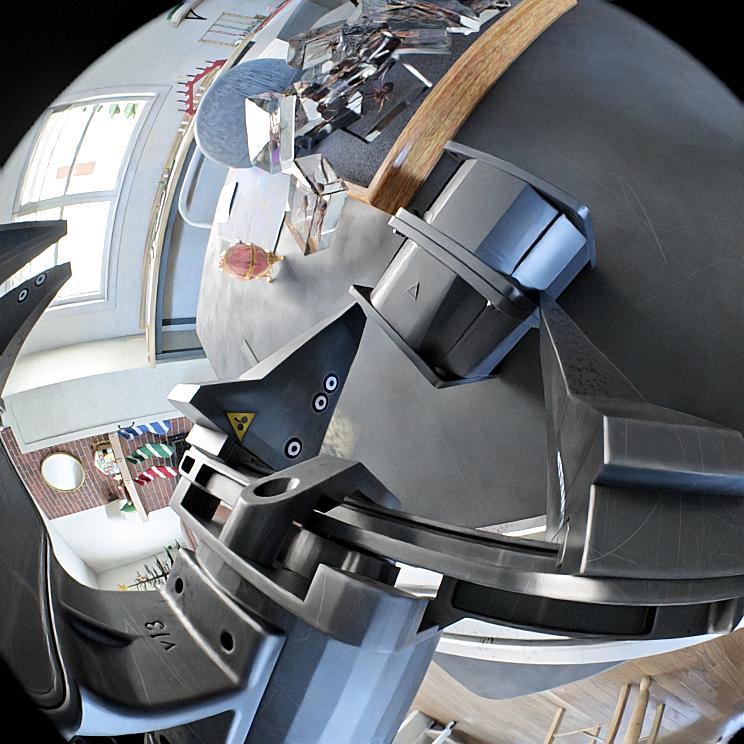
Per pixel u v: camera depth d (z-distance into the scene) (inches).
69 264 2.09
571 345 2.22
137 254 48.56
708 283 2.41
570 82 2.28
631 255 3.30
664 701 14.81
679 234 2.52
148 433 73.75
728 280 2.08
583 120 2.70
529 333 4.91
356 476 2.22
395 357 7.09
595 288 3.91
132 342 58.52
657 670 18.56
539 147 3.60
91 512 71.33
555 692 31.48
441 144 4.66
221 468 3.33
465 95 3.55
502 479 5.80
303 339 3.96
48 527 47.41
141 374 54.72
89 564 75.45
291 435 4.01
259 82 5.64
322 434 4.54
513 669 6.15
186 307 71.46
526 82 2.91
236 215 12.82
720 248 1.99
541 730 33.06
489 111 3.84
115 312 52.60
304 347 3.86
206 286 17.89
